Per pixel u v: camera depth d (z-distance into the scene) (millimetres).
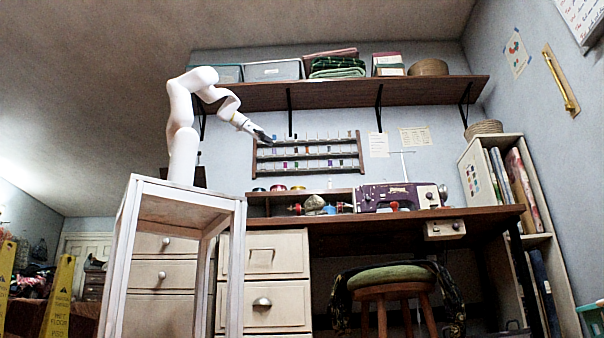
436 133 2461
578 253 1587
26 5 2349
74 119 3631
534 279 1670
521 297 1640
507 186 1899
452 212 1517
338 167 2298
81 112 3533
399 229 1645
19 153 4185
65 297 2536
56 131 3806
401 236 1727
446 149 2398
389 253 2041
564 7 1585
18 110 3425
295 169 2299
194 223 1357
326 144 2440
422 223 1584
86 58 2883
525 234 1787
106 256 5882
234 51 2880
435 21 2718
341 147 2426
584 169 1545
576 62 1555
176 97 1400
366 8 2605
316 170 2348
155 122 3761
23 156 4254
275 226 1535
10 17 2419
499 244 1787
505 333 1275
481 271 1874
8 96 3218
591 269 1492
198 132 2513
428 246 1815
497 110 2355
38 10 2403
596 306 782
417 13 2650
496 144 2104
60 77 3057
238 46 2891
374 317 1846
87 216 6197
